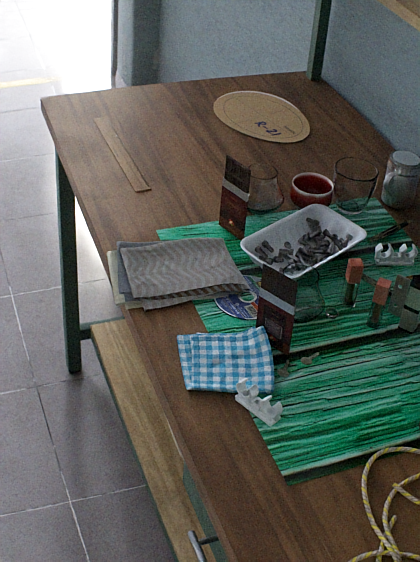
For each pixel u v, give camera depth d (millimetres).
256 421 1185
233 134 1830
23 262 2814
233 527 1041
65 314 2276
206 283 1393
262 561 1002
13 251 2858
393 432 1181
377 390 1246
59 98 1920
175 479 1932
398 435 1176
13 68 4001
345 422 1192
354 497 1087
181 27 3150
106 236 1508
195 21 2989
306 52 2199
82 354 2490
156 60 3508
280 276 1215
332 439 1165
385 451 1144
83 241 2926
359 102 1982
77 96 1932
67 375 2418
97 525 2018
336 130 1880
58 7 4684
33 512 2033
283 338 1280
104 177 1662
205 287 1388
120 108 1895
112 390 2172
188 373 1248
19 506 2043
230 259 1457
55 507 2051
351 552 1017
